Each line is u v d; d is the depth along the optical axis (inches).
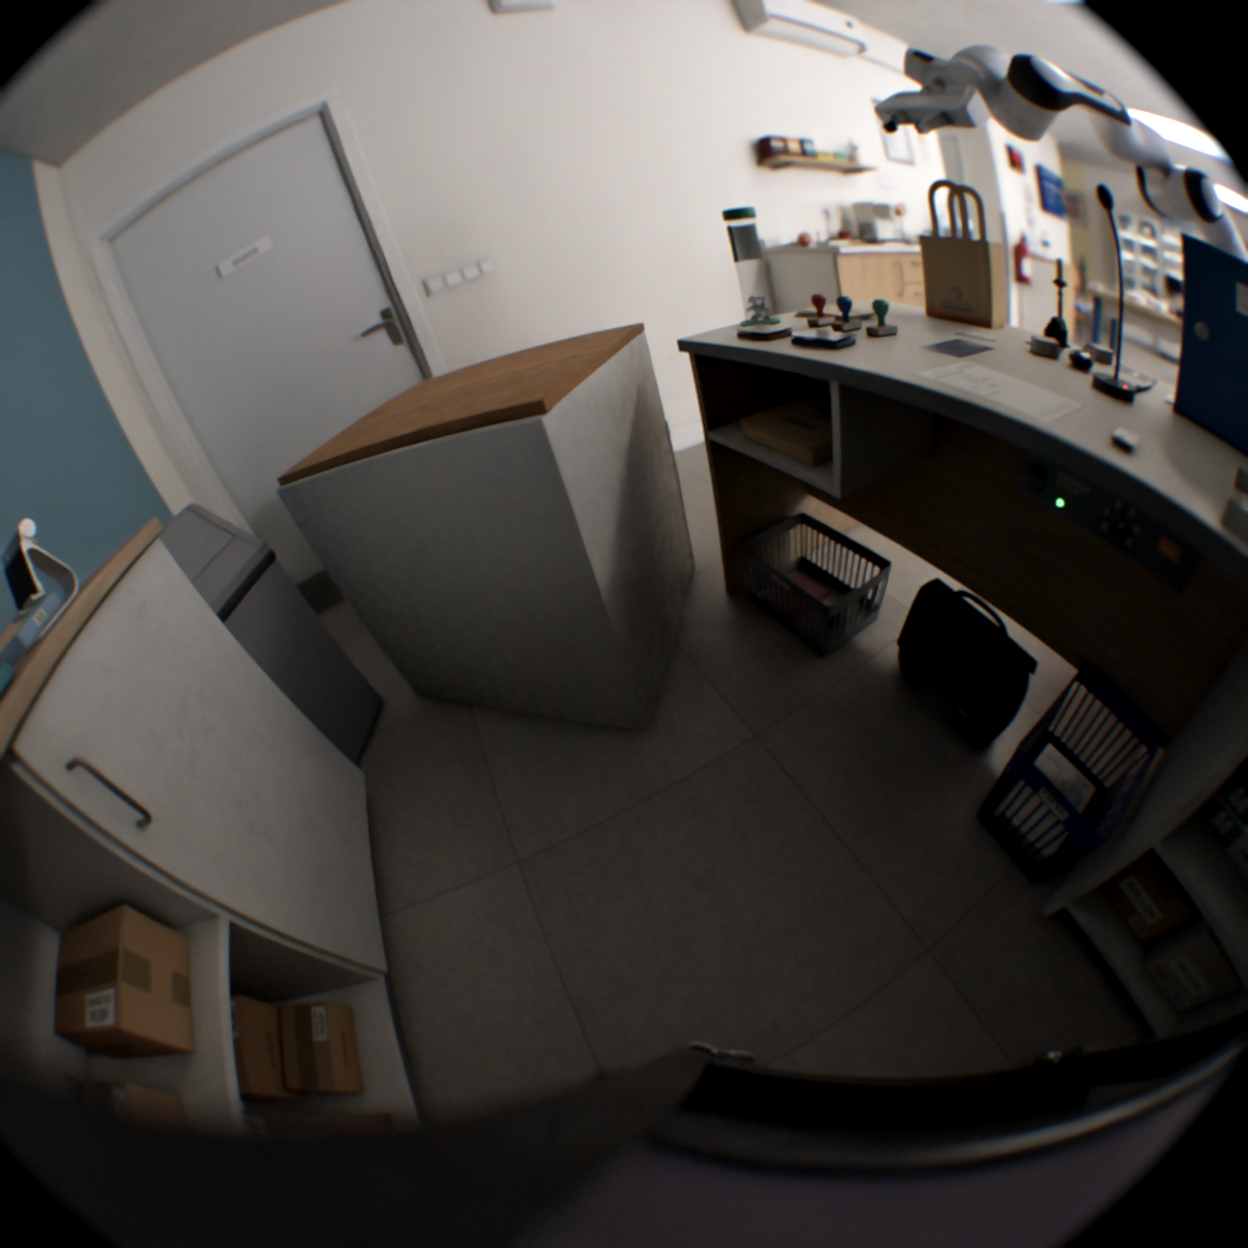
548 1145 3.26
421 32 29.35
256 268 45.84
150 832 15.23
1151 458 9.07
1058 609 24.01
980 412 15.16
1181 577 7.95
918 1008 19.05
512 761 45.36
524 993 28.22
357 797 39.84
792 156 53.44
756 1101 14.52
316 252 48.55
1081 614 21.91
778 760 37.36
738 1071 15.99
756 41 39.78
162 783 17.71
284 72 25.95
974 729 29.74
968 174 75.52
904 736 34.58
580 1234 3.51
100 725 14.78
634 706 41.33
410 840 41.06
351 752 49.09
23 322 19.02
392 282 54.82
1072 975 14.21
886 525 40.17
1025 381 16.16
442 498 31.48
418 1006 28.39
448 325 61.79
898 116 11.85
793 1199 3.29
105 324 36.60
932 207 22.02
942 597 31.92
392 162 43.50
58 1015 7.32
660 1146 4.80
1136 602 16.72
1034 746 26.57
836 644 43.10
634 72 42.92
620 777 40.83
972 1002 17.41
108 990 9.39
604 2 31.56
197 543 35.72
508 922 33.02
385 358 62.22
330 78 30.13
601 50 38.96
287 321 52.69
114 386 39.84
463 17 29.21
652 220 61.47
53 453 27.29
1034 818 22.87
